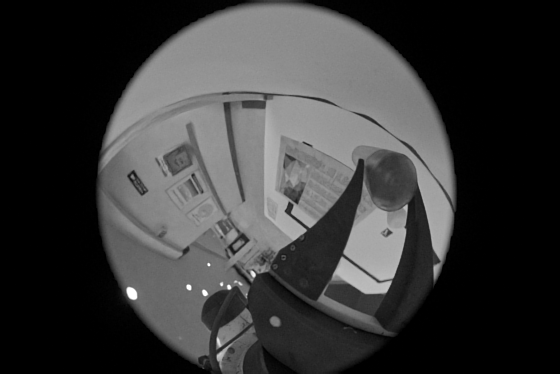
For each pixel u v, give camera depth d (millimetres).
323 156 280
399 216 83
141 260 600
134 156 510
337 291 1720
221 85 95
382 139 136
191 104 132
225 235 14259
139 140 503
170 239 1639
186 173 1545
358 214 276
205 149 1661
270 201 658
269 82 109
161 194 1200
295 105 245
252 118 1347
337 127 206
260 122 1294
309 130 266
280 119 309
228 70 50
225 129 1772
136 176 637
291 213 569
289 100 246
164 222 1402
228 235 14340
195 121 1198
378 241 241
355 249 345
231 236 14308
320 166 306
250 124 1450
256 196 2743
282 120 306
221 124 1637
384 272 240
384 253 228
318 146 275
